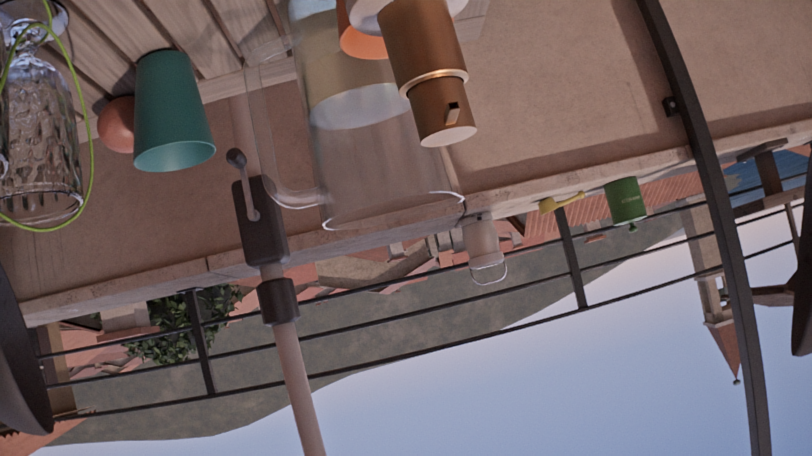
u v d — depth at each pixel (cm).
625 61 148.0
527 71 148.3
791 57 147.2
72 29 40.9
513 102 147.3
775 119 144.7
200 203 146.5
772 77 146.4
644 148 144.7
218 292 1604.7
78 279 145.1
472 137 146.4
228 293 1646.0
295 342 95.8
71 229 146.9
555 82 147.7
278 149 147.6
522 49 149.1
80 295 141.6
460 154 146.0
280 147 147.6
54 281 145.2
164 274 141.5
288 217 145.3
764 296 140.3
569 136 145.7
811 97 145.3
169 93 47.4
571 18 150.0
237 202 96.1
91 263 145.5
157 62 48.1
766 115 144.9
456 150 146.1
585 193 161.3
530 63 148.6
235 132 100.3
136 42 46.4
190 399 161.8
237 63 56.5
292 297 96.7
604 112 146.3
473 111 147.3
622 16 149.8
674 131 145.1
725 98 145.9
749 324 129.4
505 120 146.7
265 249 94.9
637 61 147.9
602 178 141.3
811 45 147.6
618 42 148.8
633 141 145.1
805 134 146.1
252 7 46.6
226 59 54.9
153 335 165.9
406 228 146.2
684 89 137.8
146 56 48.5
